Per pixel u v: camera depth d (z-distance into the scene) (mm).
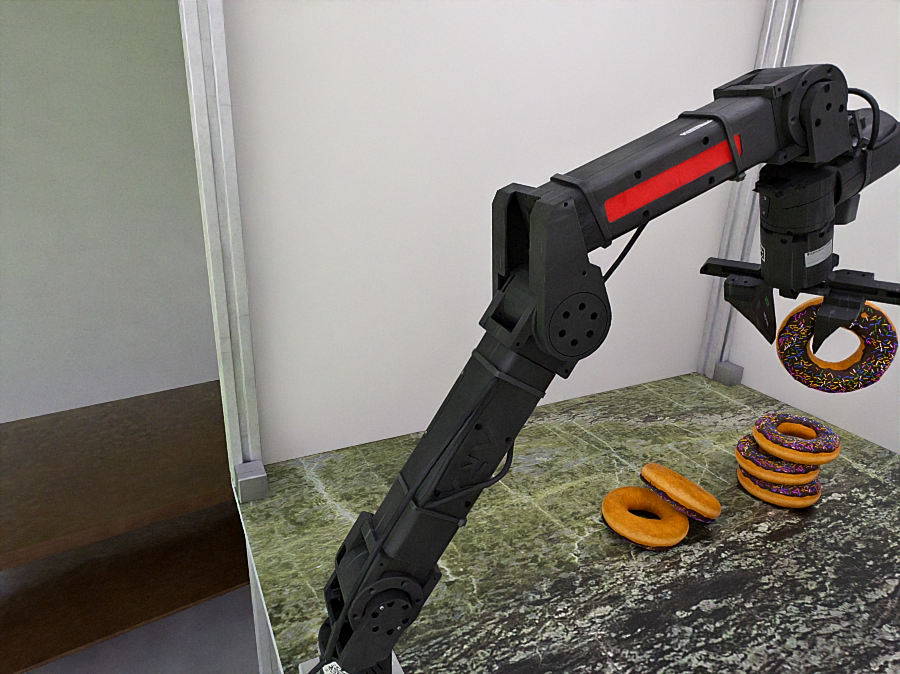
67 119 2054
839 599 639
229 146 659
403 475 472
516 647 567
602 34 873
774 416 830
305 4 684
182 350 2473
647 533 689
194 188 2296
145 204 2241
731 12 968
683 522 709
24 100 1986
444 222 854
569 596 631
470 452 439
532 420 1004
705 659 561
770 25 995
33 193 2079
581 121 905
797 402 1076
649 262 1066
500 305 456
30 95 1989
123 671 1368
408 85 768
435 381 937
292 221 756
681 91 974
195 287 2415
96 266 2237
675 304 1133
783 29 978
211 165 657
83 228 2179
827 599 638
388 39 738
